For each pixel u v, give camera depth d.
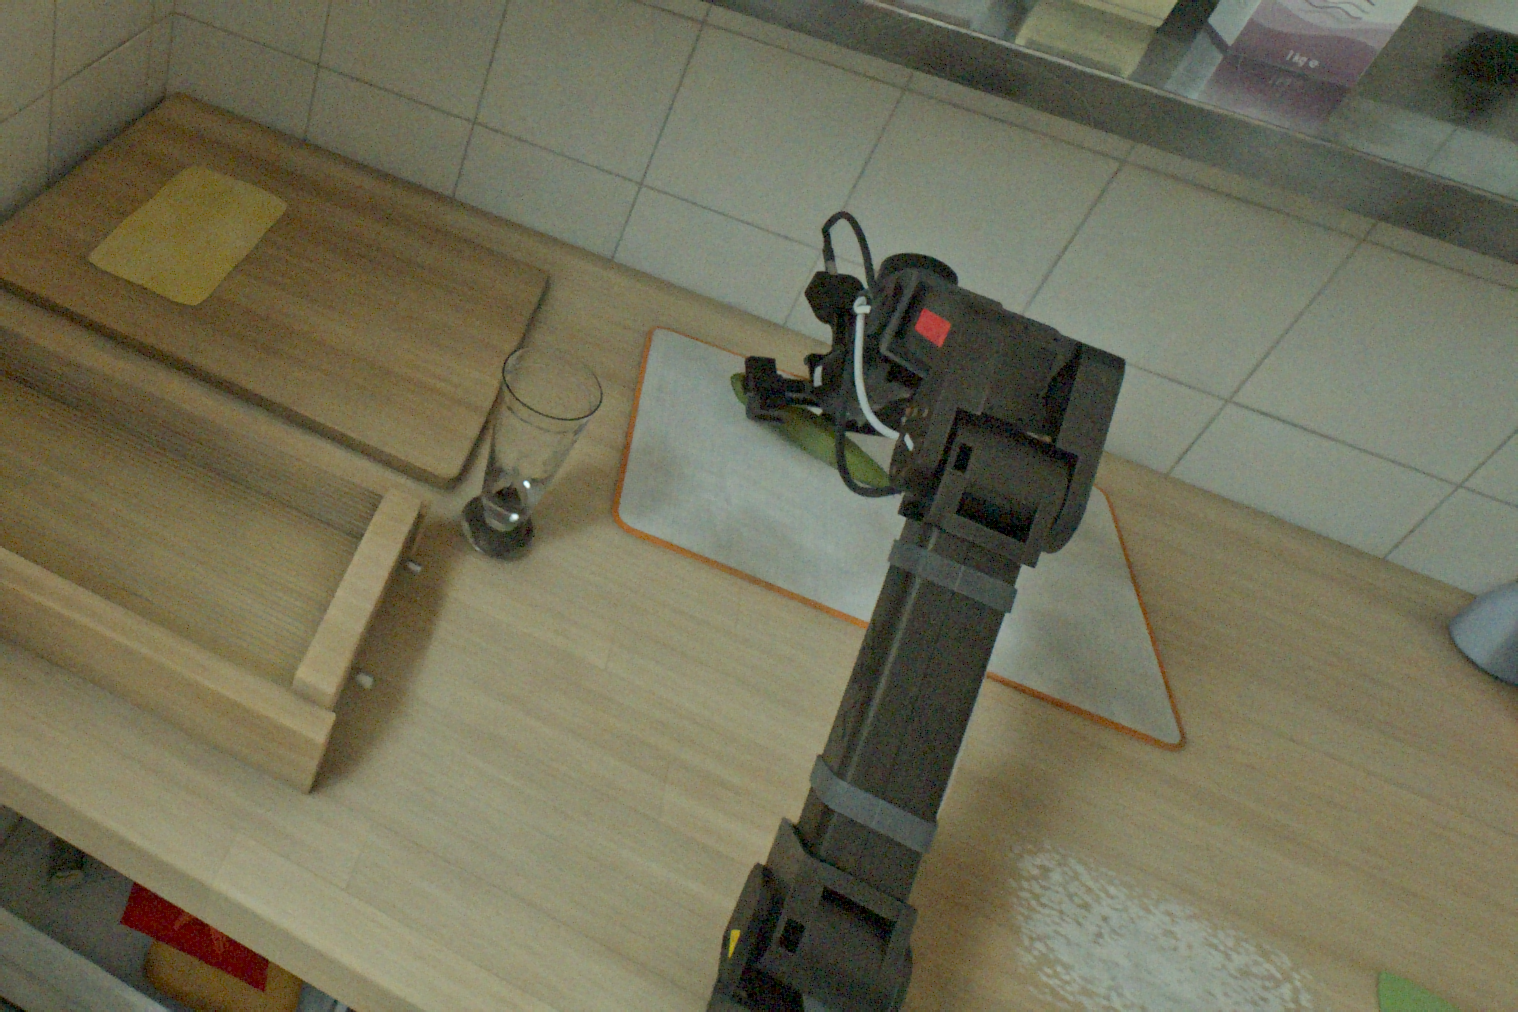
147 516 0.863
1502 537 1.057
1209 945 0.743
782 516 0.993
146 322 1.032
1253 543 1.082
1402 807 0.861
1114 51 0.801
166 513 0.868
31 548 0.820
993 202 1.103
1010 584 0.602
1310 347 1.049
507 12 1.213
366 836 0.703
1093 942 0.731
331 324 1.076
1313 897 0.785
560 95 1.232
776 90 1.137
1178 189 1.033
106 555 0.827
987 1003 0.687
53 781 0.697
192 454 0.842
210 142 1.306
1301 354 1.054
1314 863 0.807
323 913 0.662
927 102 1.085
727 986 0.597
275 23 1.335
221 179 1.243
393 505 0.828
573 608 0.875
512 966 0.657
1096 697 0.890
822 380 0.978
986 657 0.596
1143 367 1.117
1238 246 1.034
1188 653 0.951
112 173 1.218
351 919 0.662
